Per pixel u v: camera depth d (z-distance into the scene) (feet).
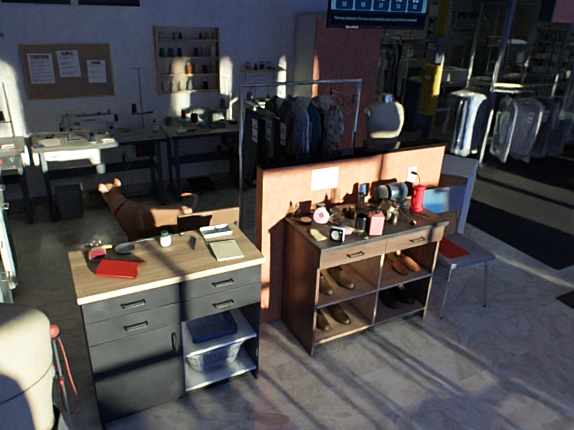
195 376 9.058
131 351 7.814
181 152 18.403
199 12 16.741
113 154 17.213
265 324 11.151
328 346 10.547
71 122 15.043
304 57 18.398
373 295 10.551
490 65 43.166
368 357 10.280
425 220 10.428
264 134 10.353
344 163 10.486
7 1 14.009
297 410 8.872
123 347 7.712
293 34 18.723
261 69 18.226
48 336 4.025
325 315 10.990
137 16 15.857
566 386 9.745
